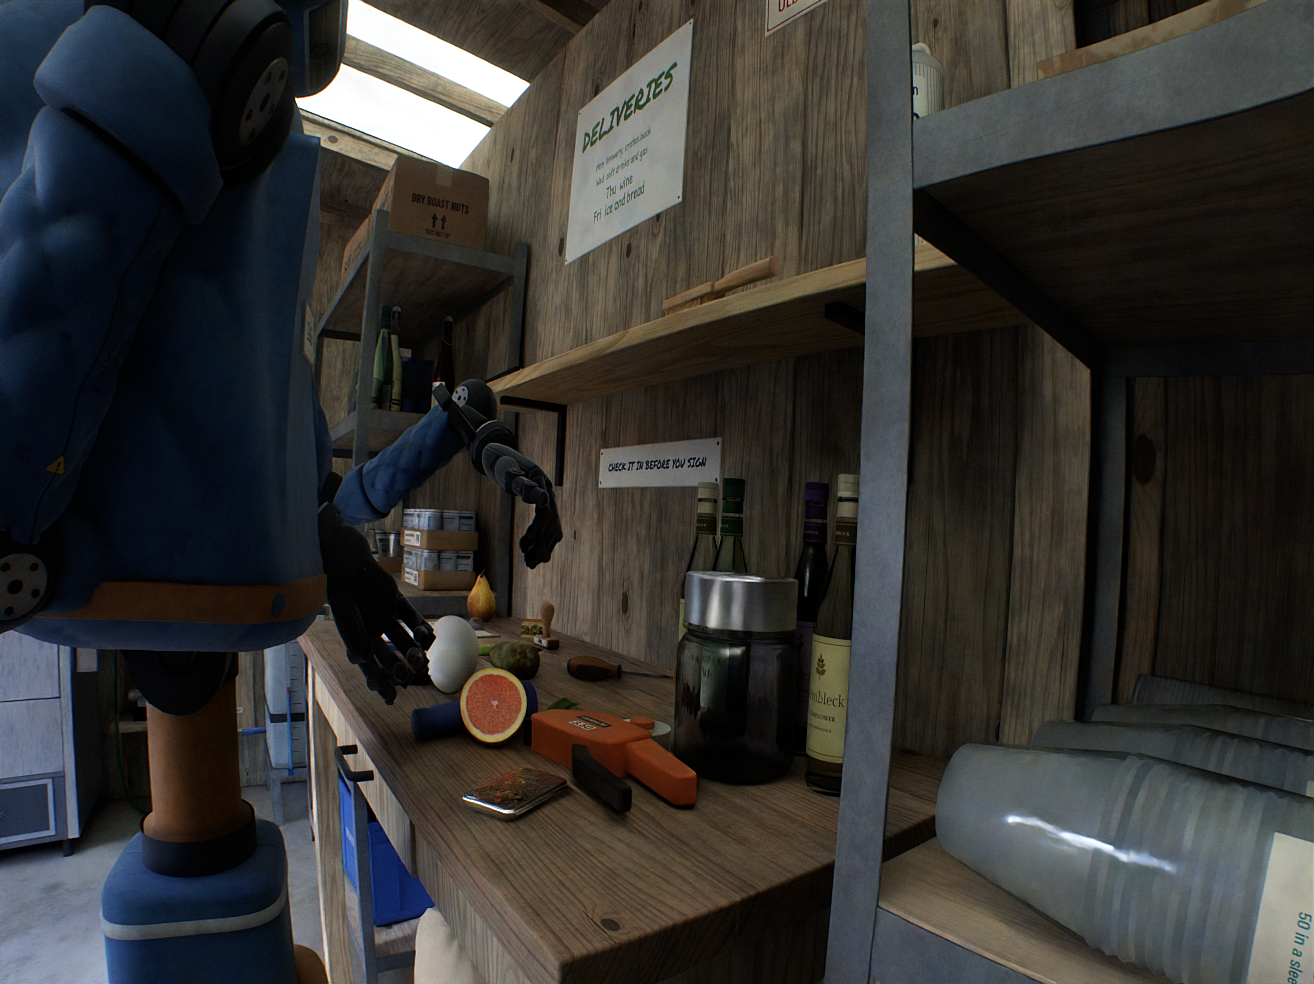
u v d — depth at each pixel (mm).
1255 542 569
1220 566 598
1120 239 432
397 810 788
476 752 744
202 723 567
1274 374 534
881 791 392
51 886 1780
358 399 1566
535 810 609
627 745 713
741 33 1160
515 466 854
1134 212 389
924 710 894
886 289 387
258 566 481
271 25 362
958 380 848
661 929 442
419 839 733
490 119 2150
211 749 576
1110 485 680
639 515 1406
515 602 1881
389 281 1911
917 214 426
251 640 507
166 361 414
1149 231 408
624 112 1472
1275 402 547
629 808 604
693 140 1273
